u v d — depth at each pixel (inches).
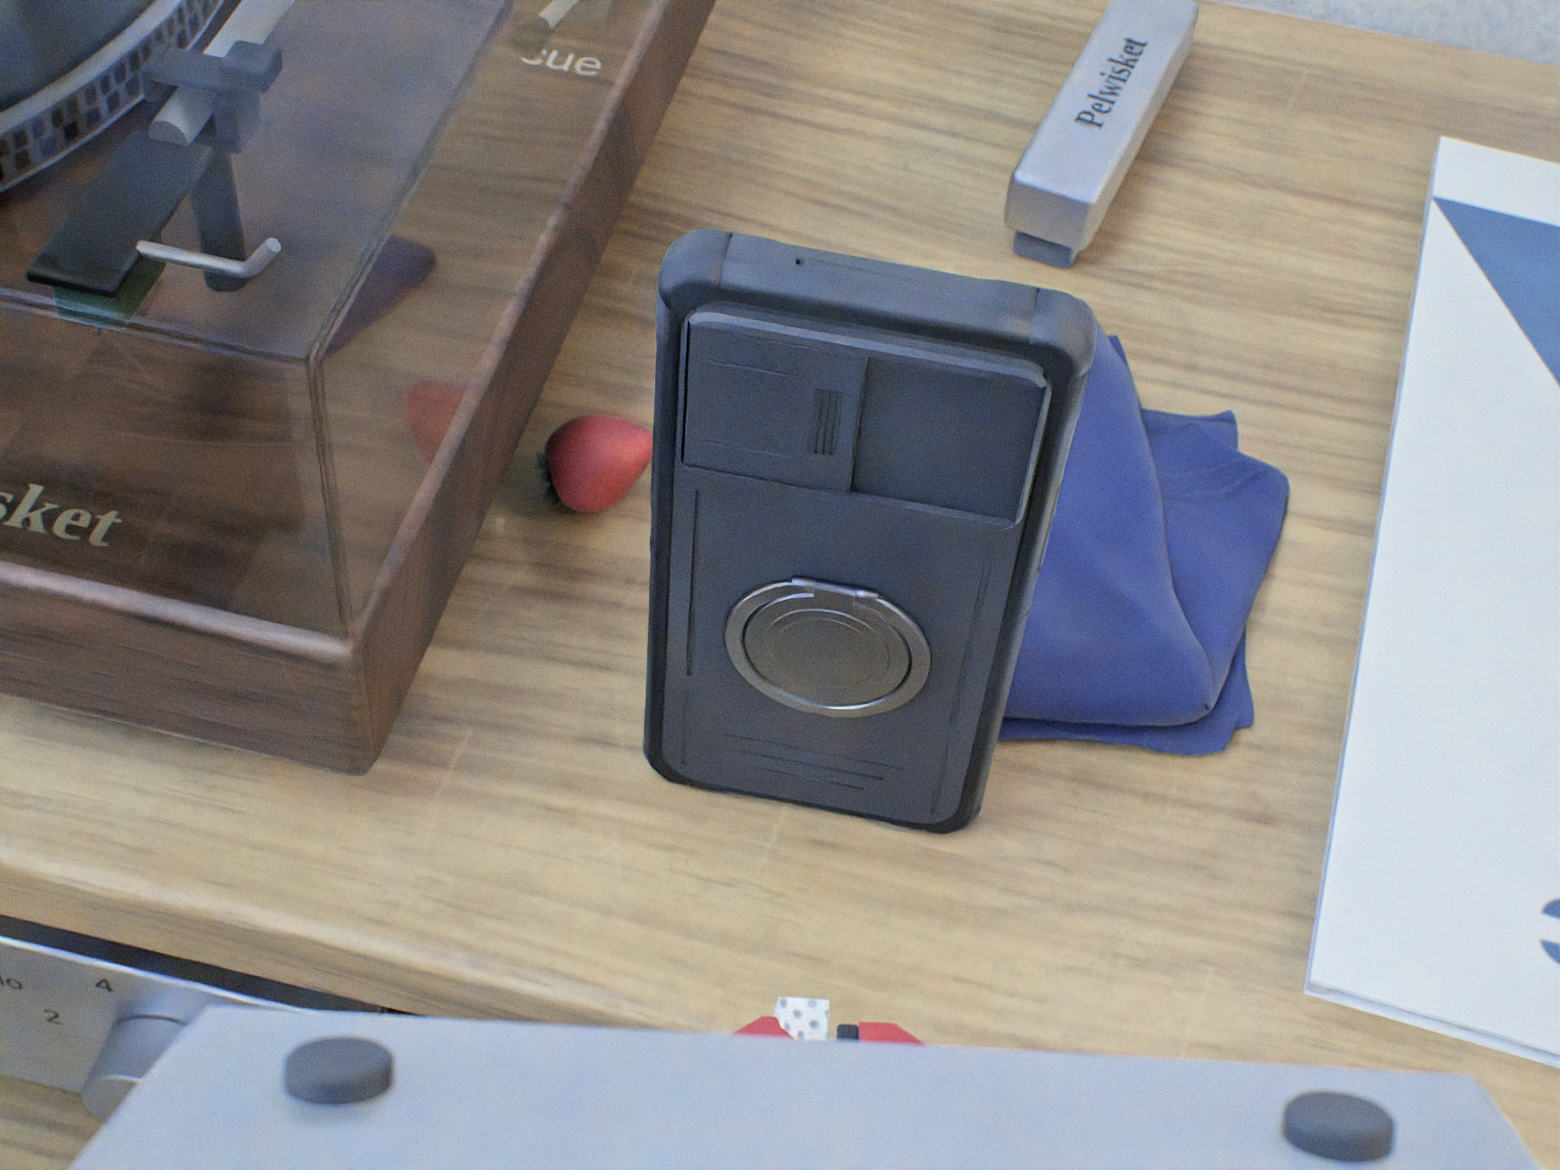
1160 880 18.46
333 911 17.59
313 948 17.58
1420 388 22.59
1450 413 22.36
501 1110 4.49
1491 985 17.74
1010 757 19.21
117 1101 23.10
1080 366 14.17
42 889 17.85
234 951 17.92
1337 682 20.10
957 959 17.77
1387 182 25.32
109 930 18.13
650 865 18.14
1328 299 23.80
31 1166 25.00
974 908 18.11
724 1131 4.45
